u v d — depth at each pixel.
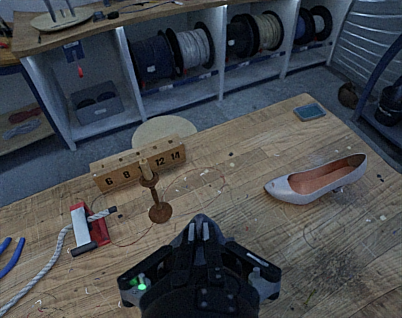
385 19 2.008
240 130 0.738
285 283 0.452
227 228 0.532
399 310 0.415
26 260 0.490
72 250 0.409
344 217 0.535
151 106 2.124
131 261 0.493
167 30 1.963
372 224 0.516
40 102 1.545
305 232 0.519
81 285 0.458
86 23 1.411
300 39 2.457
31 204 0.587
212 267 0.172
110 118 2.034
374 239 0.492
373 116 1.916
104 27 1.351
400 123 1.850
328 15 2.330
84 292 0.449
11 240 0.521
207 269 0.172
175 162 0.643
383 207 0.542
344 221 0.528
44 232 0.536
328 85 2.403
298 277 0.457
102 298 0.443
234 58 2.634
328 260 0.473
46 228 0.543
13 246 0.511
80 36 1.318
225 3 1.580
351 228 0.515
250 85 2.397
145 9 1.481
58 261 0.490
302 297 0.430
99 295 0.446
